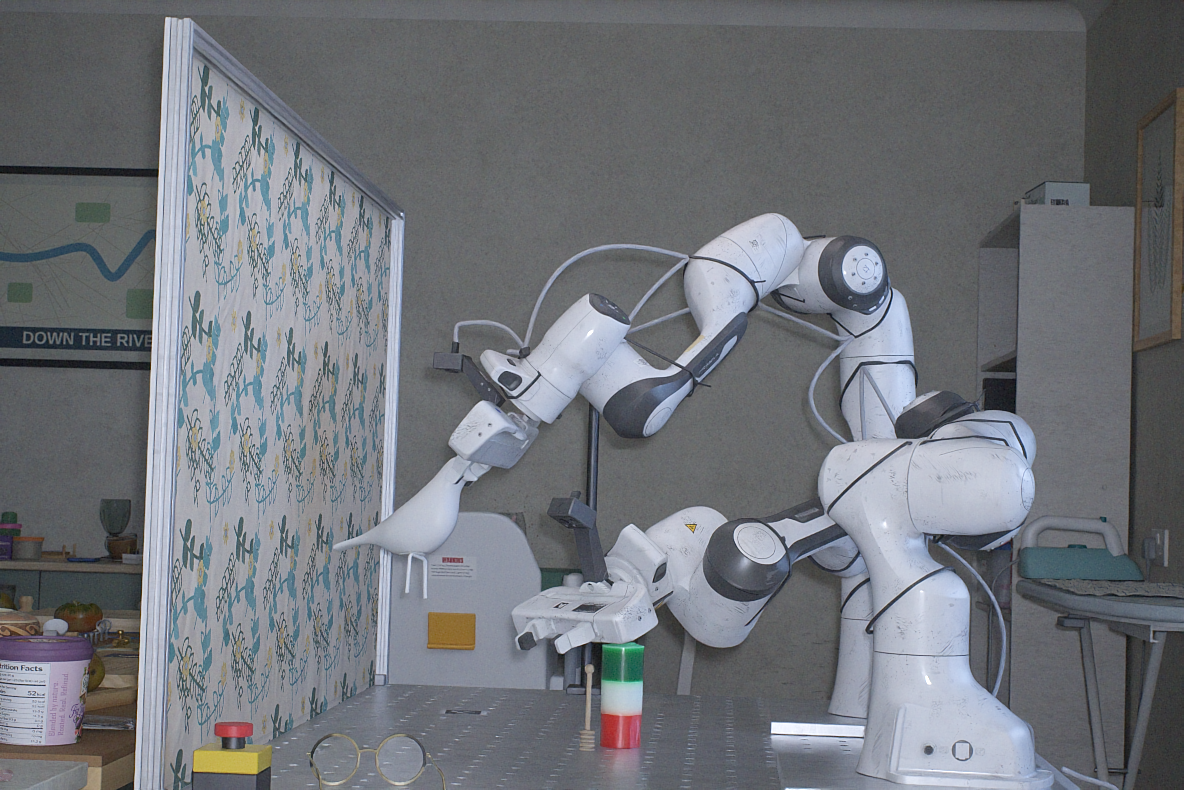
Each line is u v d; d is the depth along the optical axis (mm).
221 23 6293
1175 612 3581
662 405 2864
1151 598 3839
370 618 3456
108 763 2279
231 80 2370
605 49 6228
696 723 3074
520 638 2503
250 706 2588
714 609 2545
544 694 3437
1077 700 5262
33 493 6258
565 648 2459
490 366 2808
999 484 2358
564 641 2458
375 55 6264
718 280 2961
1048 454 5294
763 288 3002
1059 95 6151
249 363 2530
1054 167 6142
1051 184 5410
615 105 6219
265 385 2621
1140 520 5207
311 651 2965
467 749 2681
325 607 3060
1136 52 5420
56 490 6255
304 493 2884
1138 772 4205
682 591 2586
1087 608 3824
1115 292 5303
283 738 2736
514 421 2884
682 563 2588
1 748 2289
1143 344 5125
